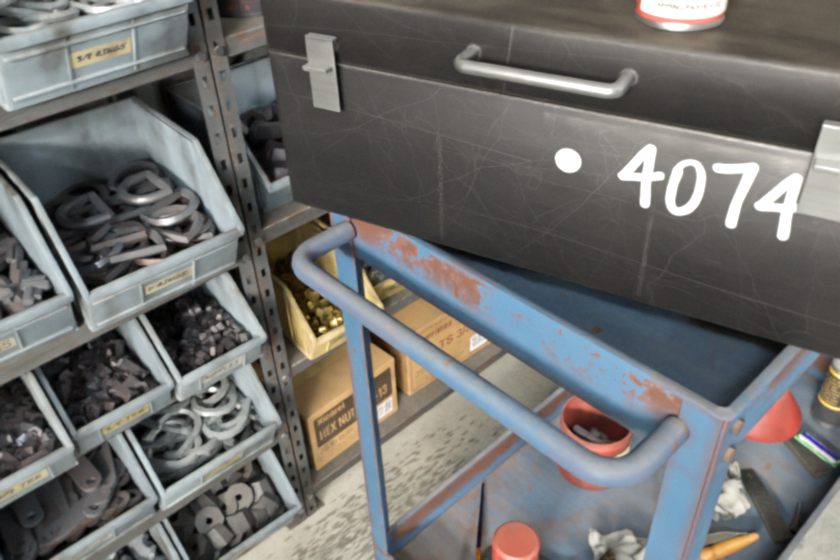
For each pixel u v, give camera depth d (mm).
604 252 613
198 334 1108
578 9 563
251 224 1063
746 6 553
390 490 1510
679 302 603
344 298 691
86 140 1060
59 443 989
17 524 1084
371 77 635
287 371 1246
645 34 516
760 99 487
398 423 1560
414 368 1585
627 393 592
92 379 1051
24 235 927
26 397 1034
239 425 1215
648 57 508
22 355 912
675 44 499
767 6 551
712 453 548
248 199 1041
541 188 610
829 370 1360
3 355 886
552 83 518
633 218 582
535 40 543
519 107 579
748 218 535
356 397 977
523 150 599
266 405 1214
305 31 644
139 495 1146
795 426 1289
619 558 1175
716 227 551
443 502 1279
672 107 519
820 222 511
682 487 588
